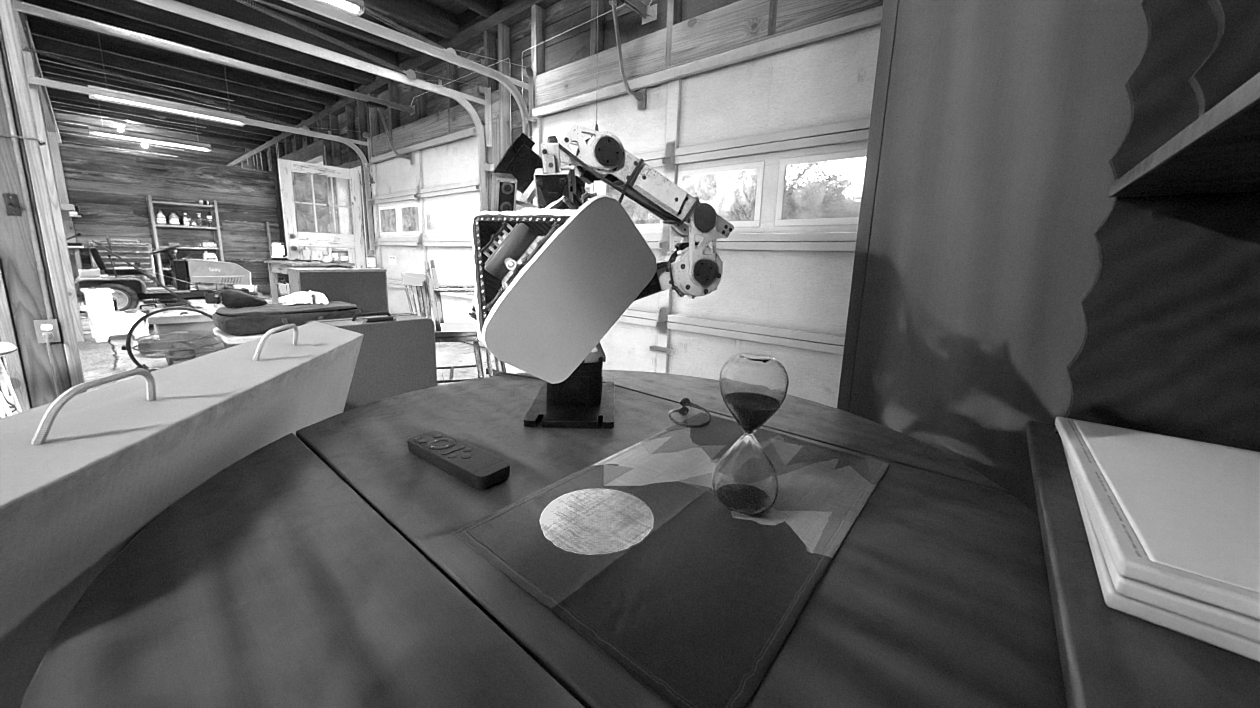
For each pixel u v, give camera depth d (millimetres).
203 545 359
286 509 410
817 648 277
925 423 760
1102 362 548
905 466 530
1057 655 276
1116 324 537
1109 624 270
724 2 2650
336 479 464
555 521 399
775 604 310
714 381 890
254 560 343
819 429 643
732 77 2554
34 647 313
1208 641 256
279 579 324
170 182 7742
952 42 679
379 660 262
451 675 253
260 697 239
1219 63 366
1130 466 408
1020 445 683
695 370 2947
